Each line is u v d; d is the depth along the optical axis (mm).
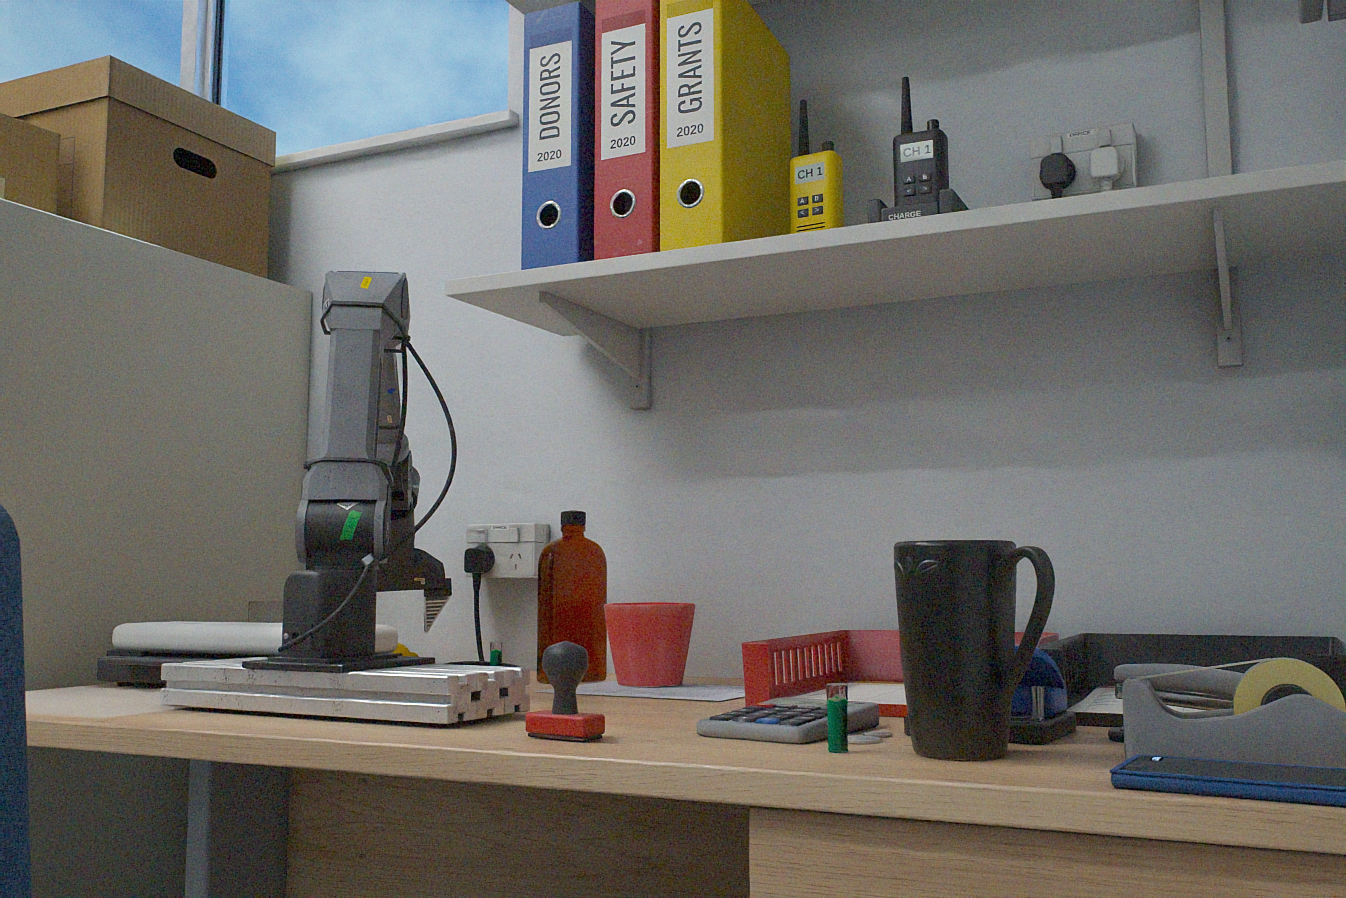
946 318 1494
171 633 1438
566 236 1405
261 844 1613
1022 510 1432
